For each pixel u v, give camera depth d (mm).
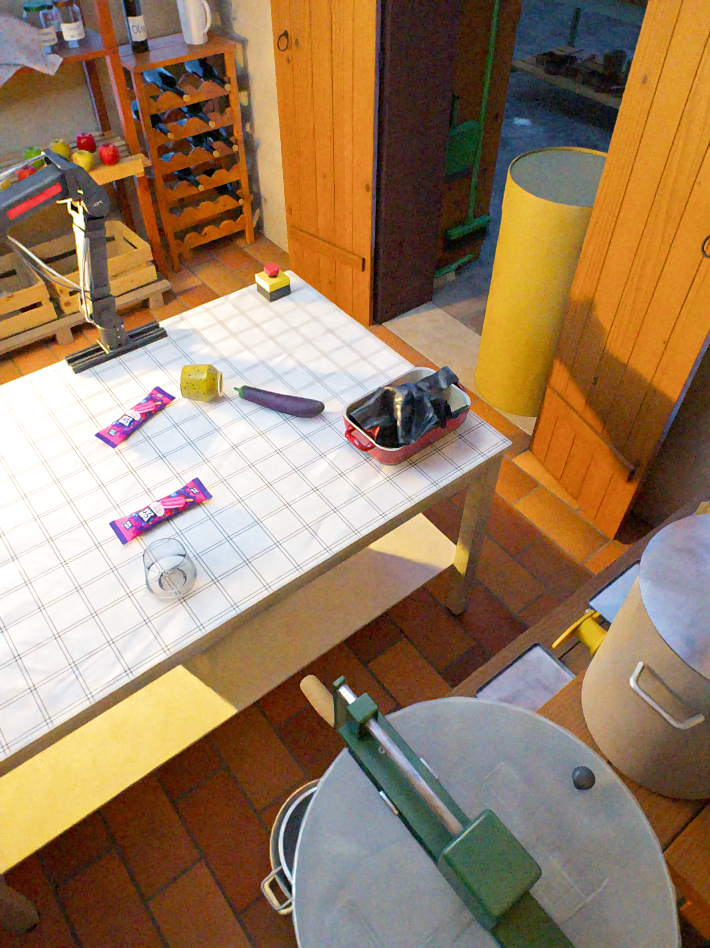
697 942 1056
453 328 3019
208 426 1586
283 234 3368
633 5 3774
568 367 2159
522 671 1527
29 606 1271
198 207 3197
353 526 1397
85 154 2633
